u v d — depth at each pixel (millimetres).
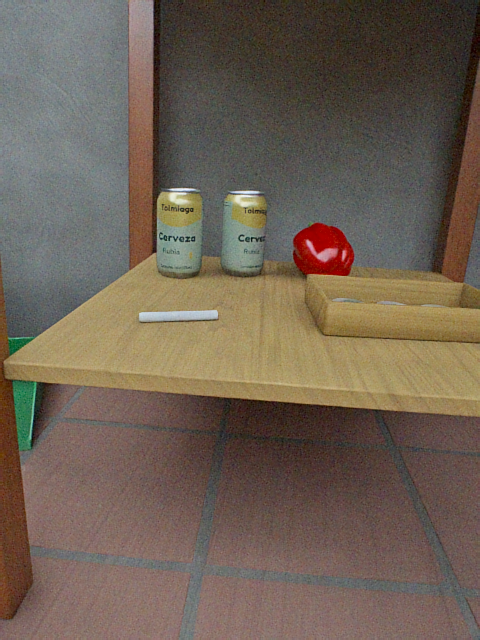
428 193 850
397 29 776
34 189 895
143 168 802
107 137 858
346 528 541
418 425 780
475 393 354
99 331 439
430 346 451
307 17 779
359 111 817
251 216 669
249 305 554
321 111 821
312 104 818
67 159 874
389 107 812
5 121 861
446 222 811
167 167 866
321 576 474
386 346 444
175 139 850
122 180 879
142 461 643
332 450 696
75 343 406
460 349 448
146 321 470
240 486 605
